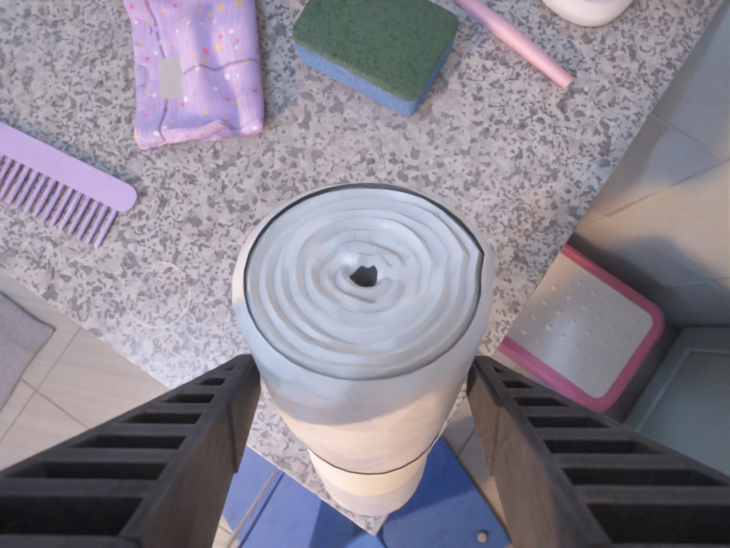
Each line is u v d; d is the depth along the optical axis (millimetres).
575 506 69
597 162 341
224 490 100
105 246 348
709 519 71
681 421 922
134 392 1177
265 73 355
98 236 349
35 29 365
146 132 341
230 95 348
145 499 70
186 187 350
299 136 350
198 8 352
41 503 72
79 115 357
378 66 319
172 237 347
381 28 321
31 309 1205
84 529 74
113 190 347
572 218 338
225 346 338
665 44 347
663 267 913
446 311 95
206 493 89
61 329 1198
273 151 350
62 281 347
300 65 355
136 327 342
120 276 345
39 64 362
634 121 342
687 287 925
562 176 341
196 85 342
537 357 950
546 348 950
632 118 343
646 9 349
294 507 1128
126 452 82
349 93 352
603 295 956
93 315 344
